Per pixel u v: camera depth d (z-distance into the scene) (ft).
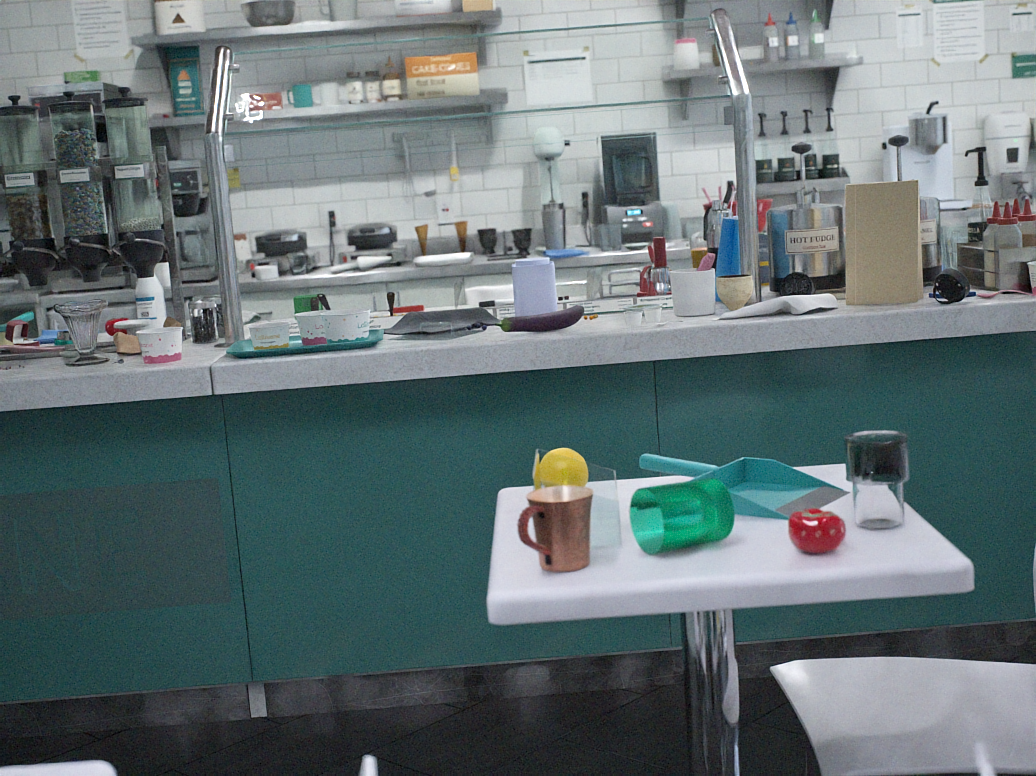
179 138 19.973
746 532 6.203
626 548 6.094
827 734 6.580
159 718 11.326
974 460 11.118
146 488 10.973
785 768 9.710
